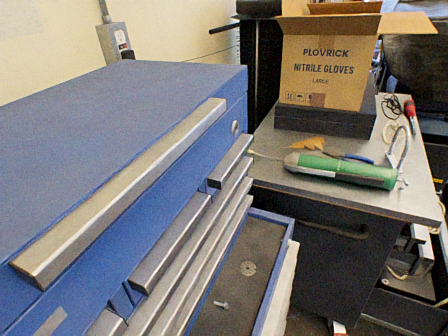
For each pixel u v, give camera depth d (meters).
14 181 0.246
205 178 0.437
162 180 0.321
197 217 0.376
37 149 0.293
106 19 0.720
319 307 1.104
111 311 0.270
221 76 0.456
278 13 1.352
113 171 0.248
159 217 0.332
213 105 0.366
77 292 0.236
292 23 0.760
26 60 0.586
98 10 0.719
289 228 0.677
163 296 0.337
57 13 0.625
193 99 0.379
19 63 0.575
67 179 0.242
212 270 0.485
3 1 0.528
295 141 0.941
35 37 0.593
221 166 0.462
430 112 1.485
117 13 0.776
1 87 0.554
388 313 0.996
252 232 0.691
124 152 0.274
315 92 0.912
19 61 0.574
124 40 0.758
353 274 0.915
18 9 0.553
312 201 0.822
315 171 0.714
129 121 0.335
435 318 0.909
